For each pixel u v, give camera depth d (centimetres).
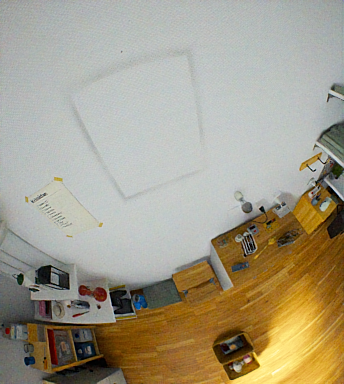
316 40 24.4
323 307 85.2
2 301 47.1
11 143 23.9
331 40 22.9
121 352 99.3
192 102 38.9
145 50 25.0
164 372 80.1
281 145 64.6
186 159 52.6
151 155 47.0
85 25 15.0
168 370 82.0
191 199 68.7
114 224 63.3
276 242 94.4
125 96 32.0
